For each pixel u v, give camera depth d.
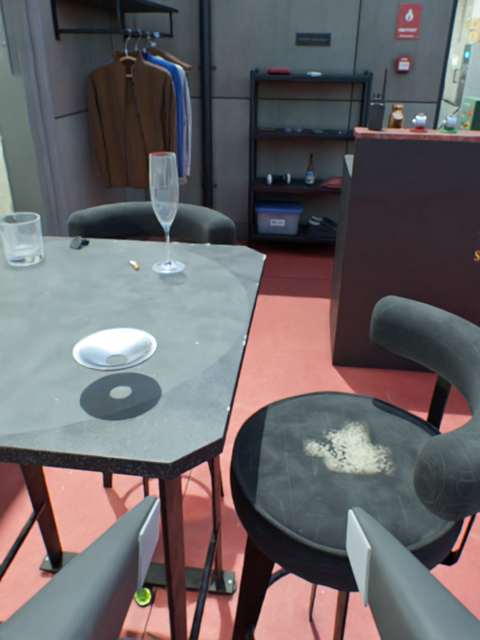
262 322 3.021
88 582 0.133
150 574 1.535
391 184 2.181
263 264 1.089
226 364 0.736
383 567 0.153
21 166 3.142
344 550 0.753
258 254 1.132
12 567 1.579
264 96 3.785
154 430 0.608
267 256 3.983
